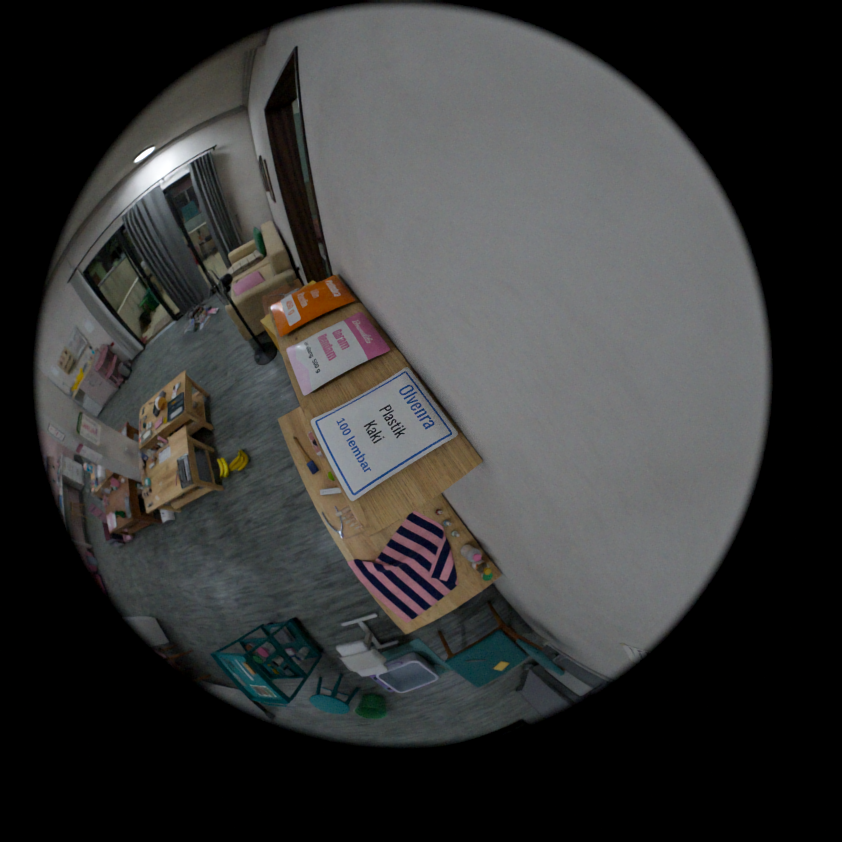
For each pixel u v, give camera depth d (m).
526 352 0.192
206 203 1.723
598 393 0.134
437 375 0.393
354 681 0.585
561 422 0.183
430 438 0.387
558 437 0.194
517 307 0.177
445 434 0.394
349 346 0.459
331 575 1.190
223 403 1.876
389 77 0.093
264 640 0.509
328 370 0.437
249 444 1.686
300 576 1.157
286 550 1.259
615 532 0.135
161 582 0.671
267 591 1.032
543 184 0.093
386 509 0.341
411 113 0.122
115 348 1.739
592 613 0.171
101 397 1.517
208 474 1.379
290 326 0.513
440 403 0.441
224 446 1.653
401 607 0.614
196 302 2.666
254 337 1.936
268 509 1.418
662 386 0.079
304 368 0.443
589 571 0.183
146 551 0.811
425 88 0.088
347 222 0.398
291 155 0.809
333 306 0.545
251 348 2.225
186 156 0.968
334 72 0.115
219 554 1.120
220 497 1.405
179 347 2.286
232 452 1.633
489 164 0.114
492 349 0.235
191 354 2.210
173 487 1.005
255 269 2.357
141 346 2.202
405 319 0.397
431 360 0.386
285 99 0.414
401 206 0.234
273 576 1.120
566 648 0.330
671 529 0.063
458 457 0.386
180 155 0.883
